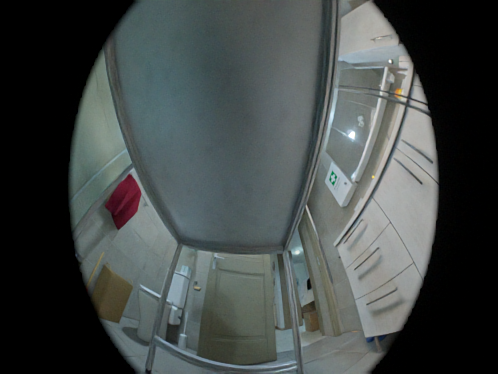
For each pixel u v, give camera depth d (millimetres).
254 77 283
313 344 777
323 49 213
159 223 1395
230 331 782
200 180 485
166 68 230
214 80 281
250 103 327
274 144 402
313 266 1637
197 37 200
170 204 574
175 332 729
